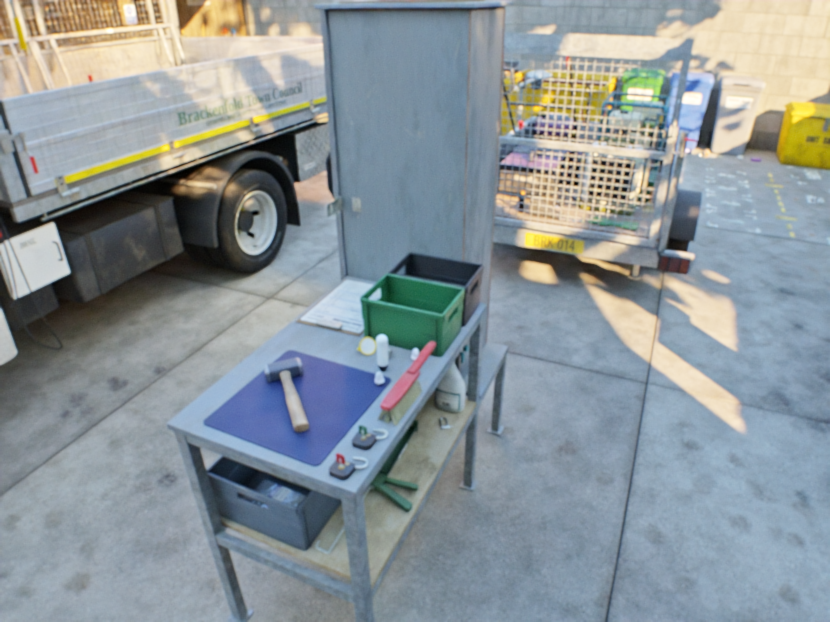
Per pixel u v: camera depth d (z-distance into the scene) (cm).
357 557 128.9
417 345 159.6
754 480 223.4
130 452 242.0
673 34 679.1
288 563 146.6
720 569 188.6
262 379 149.9
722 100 642.0
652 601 179.4
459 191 171.4
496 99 182.3
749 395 271.1
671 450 239.7
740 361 296.2
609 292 365.7
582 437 248.1
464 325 172.3
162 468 233.8
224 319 340.9
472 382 198.1
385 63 162.2
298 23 875.8
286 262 411.2
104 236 292.6
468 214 178.7
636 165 340.9
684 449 240.1
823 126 600.2
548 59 753.0
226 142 336.6
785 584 182.4
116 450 243.0
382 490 162.4
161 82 284.9
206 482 146.7
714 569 188.7
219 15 920.3
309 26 871.1
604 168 348.2
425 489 166.2
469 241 185.2
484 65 165.3
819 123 600.8
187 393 278.2
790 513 208.2
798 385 277.1
